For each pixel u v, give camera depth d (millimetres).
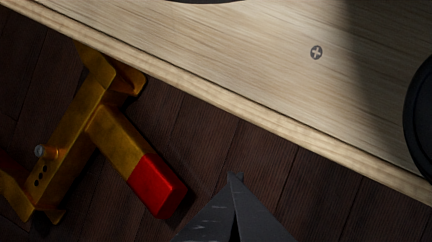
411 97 395
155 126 1755
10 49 1955
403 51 521
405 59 520
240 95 569
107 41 618
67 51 1878
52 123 1877
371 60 529
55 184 1781
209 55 579
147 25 604
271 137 1639
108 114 1724
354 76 533
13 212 1904
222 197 285
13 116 1930
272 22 561
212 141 1694
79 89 1752
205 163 1696
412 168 512
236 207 281
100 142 1724
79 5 633
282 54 556
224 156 1679
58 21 641
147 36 603
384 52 526
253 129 1657
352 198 1558
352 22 537
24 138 1909
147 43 602
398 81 521
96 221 1798
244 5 572
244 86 565
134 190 1672
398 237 1515
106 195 1793
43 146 1738
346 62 536
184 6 592
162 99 1754
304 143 543
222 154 1681
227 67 572
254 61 564
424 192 507
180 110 1733
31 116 1906
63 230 1835
